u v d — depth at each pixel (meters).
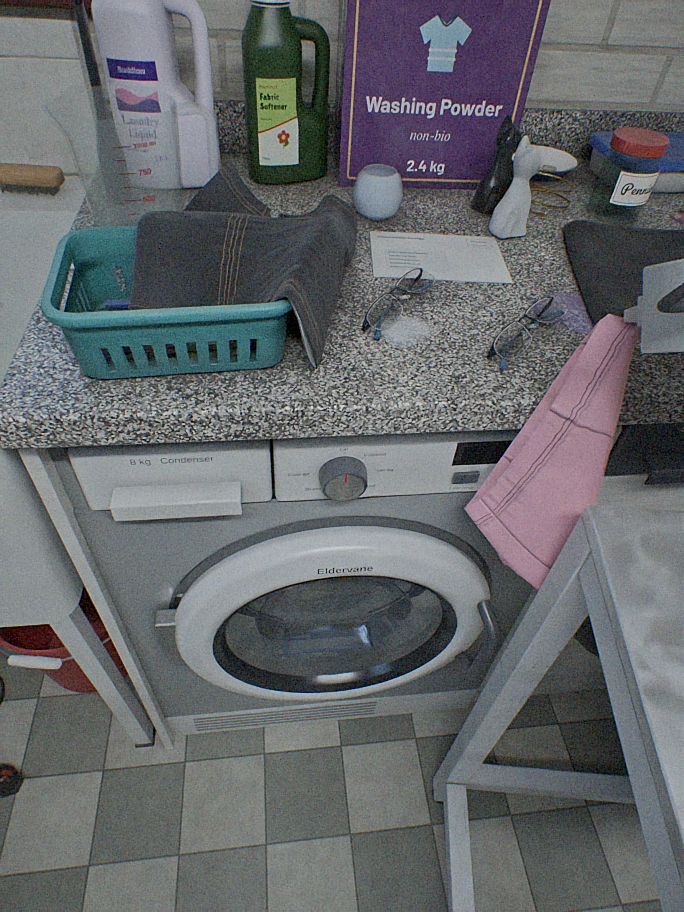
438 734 1.197
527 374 0.564
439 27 0.718
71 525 0.632
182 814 1.076
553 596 0.583
